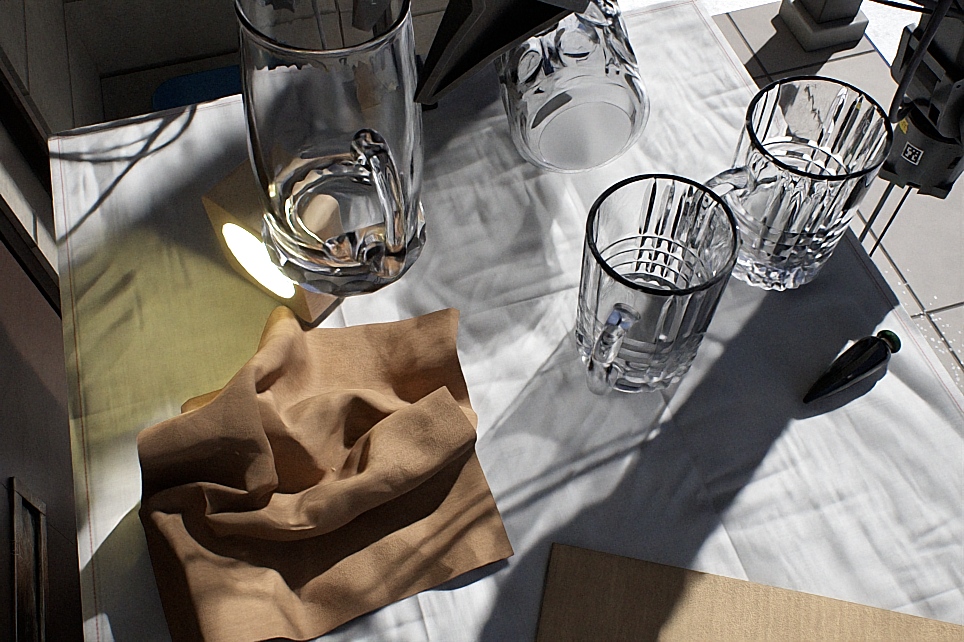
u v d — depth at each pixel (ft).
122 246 2.353
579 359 2.162
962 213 5.438
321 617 1.842
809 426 2.064
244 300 2.260
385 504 1.966
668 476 2.002
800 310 2.230
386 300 2.257
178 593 1.788
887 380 2.125
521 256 2.325
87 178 2.476
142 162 2.505
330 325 2.219
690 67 2.684
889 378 2.128
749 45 6.229
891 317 2.216
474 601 1.862
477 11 1.207
